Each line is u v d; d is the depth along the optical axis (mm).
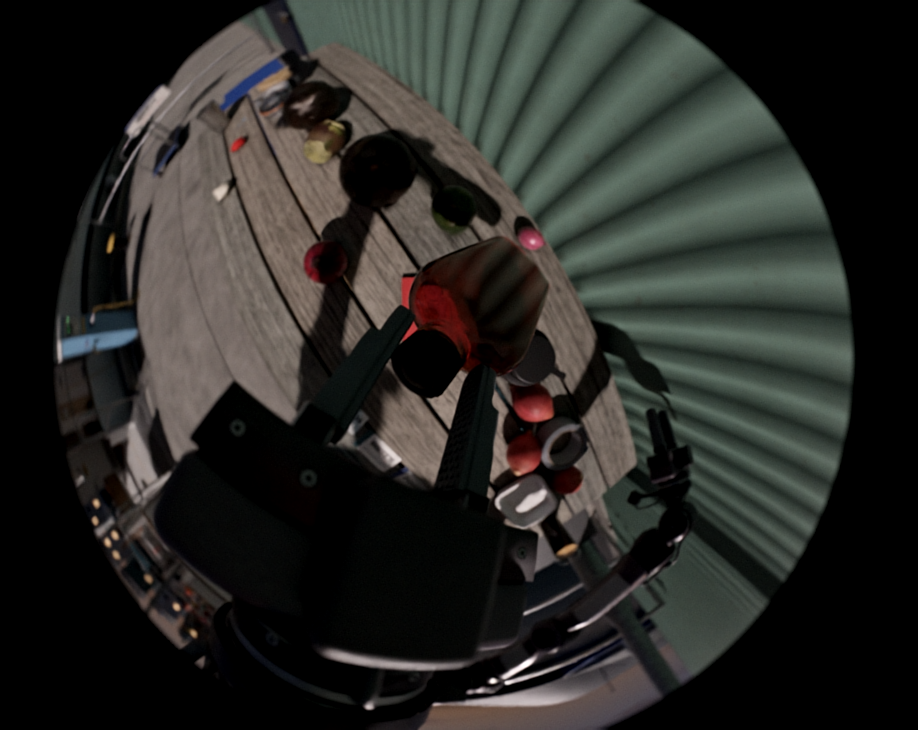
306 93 192
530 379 294
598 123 153
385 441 432
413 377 110
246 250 346
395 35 165
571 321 433
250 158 300
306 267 306
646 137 116
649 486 515
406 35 166
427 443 440
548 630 230
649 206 183
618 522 1061
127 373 794
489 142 347
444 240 389
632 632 264
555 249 435
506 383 437
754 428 133
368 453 431
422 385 112
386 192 289
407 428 432
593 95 121
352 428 421
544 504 492
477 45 137
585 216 306
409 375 111
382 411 423
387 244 381
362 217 368
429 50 188
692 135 69
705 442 258
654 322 285
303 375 399
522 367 291
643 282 269
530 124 235
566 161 248
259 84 203
